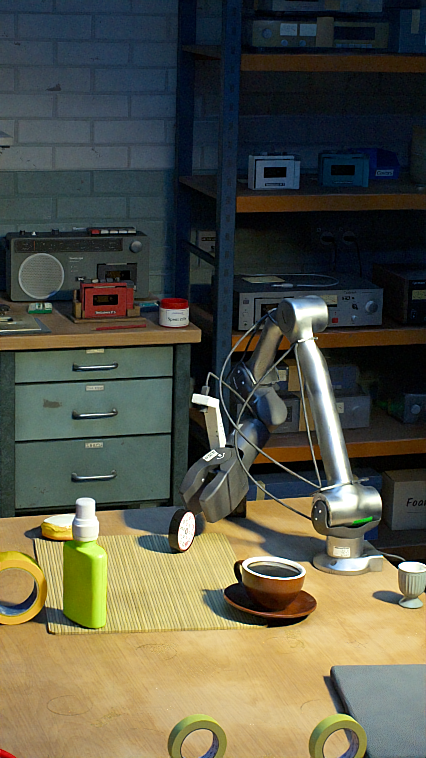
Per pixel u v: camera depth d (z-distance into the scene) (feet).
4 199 16.213
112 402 15.036
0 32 15.814
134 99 16.332
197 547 9.897
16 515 17.033
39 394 14.821
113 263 16.000
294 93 16.802
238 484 9.995
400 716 7.647
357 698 7.820
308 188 15.786
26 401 14.802
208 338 17.170
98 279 15.952
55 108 16.146
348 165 15.983
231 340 15.472
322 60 15.064
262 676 8.188
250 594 8.869
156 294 16.889
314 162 17.029
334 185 15.900
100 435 15.079
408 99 17.158
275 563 9.059
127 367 14.997
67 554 8.677
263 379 9.742
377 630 8.788
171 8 16.222
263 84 16.676
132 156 16.466
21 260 15.749
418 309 16.043
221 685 8.074
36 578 8.695
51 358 14.773
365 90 17.003
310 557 9.827
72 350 14.811
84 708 7.787
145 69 16.304
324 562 9.620
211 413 9.974
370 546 9.762
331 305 15.748
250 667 8.287
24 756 7.308
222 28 14.825
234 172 15.080
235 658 8.388
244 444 10.084
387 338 15.916
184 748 7.424
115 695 7.933
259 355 10.219
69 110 16.175
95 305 15.223
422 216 17.527
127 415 15.108
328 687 8.086
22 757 7.299
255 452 10.128
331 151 15.898
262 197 15.214
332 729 7.165
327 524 9.514
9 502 14.907
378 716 7.640
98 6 16.021
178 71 16.202
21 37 15.889
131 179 16.519
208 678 8.148
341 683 7.979
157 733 7.559
